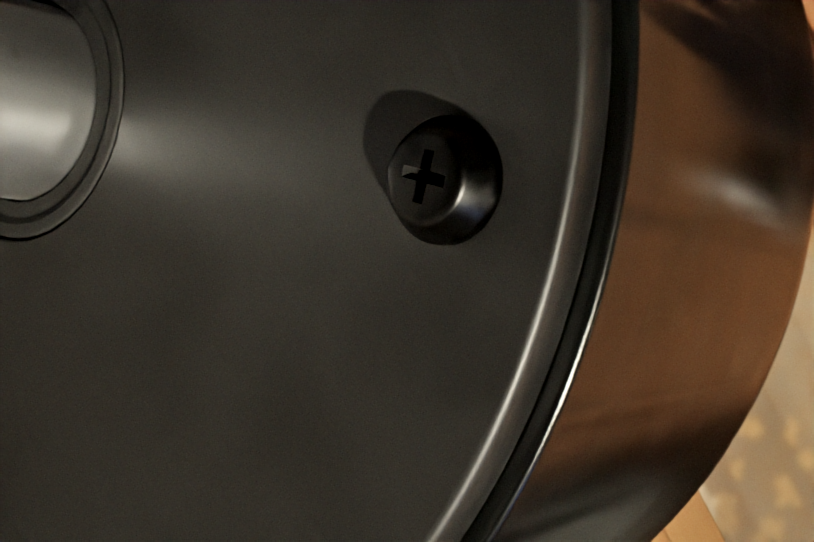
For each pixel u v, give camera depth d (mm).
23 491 118
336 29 107
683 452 121
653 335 107
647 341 106
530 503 103
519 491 100
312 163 107
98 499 115
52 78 115
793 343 273
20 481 119
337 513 104
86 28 118
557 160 98
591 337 99
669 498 125
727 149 111
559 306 98
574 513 110
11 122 113
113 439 114
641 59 99
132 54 116
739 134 113
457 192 98
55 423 117
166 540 111
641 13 99
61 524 116
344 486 104
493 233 99
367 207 104
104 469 114
